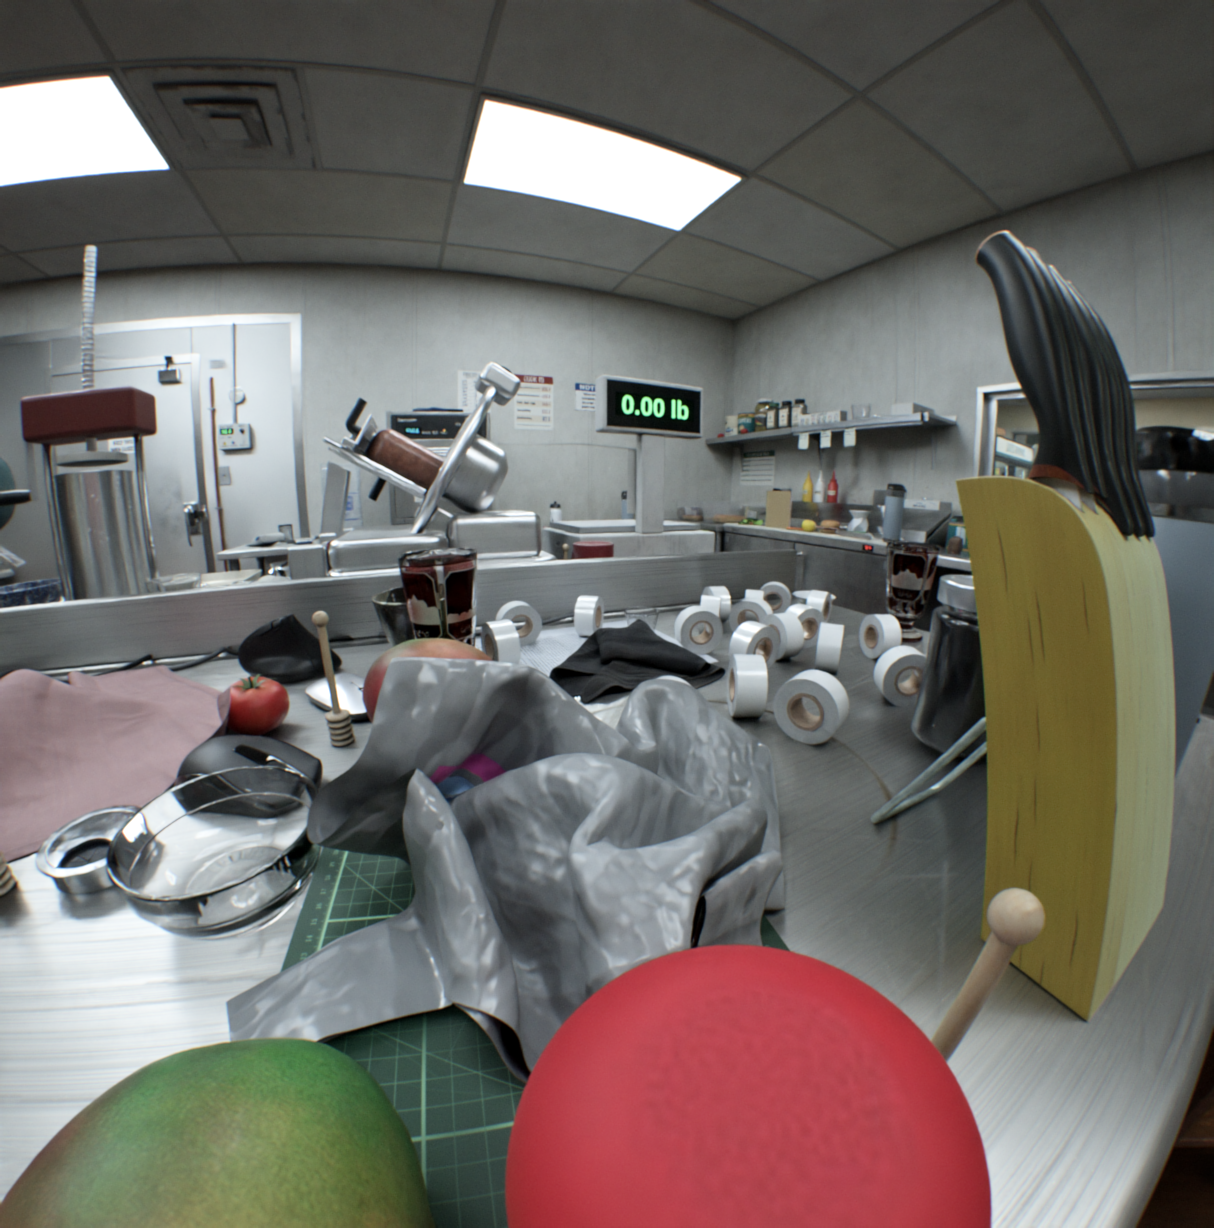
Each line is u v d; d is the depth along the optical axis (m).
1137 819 0.128
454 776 0.249
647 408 0.977
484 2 0.836
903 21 0.789
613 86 1.195
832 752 0.339
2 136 0.708
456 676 0.224
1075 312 0.142
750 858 0.180
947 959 0.158
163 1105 0.051
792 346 3.008
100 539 0.558
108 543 0.569
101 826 0.190
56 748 0.251
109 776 0.257
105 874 0.169
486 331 2.801
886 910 0.190
